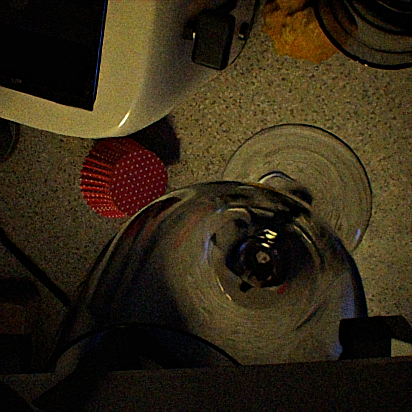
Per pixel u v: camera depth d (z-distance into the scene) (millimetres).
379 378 140
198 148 723
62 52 573
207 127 711
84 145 767
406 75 627
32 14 509
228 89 689
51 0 500
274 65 665
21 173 808
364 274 711
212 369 150
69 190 794
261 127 692
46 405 122
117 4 486
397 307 711
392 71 630
